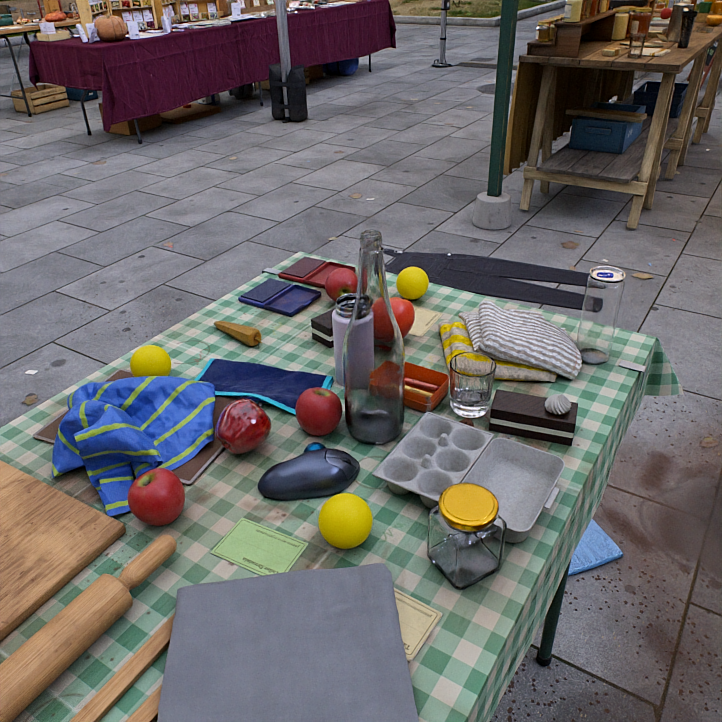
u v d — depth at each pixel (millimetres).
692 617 1522
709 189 3972
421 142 5058
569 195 3956
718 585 1594
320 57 6714
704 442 2032
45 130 5748
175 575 773
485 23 11040
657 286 2925
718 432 2073
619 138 3670
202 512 857
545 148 3785
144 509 801
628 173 3415
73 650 662
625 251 3249
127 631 712
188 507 865
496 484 881
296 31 6315
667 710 1343
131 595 751
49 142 5390
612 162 3583
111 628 715
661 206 3755
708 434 2066
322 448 906
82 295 3016
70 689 658
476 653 678
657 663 1430
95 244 3525
